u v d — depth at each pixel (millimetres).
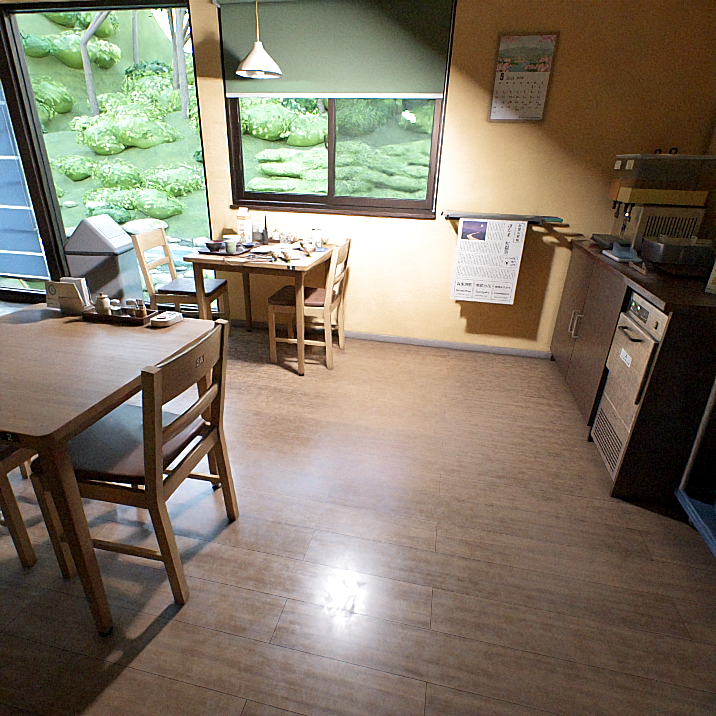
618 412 1937
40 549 1557
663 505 1856
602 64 2522
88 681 1172
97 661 1219
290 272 2601
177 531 1650
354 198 3129
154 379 1057
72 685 1163
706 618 1390
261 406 2502
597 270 2366
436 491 1894
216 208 3345
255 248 2867
